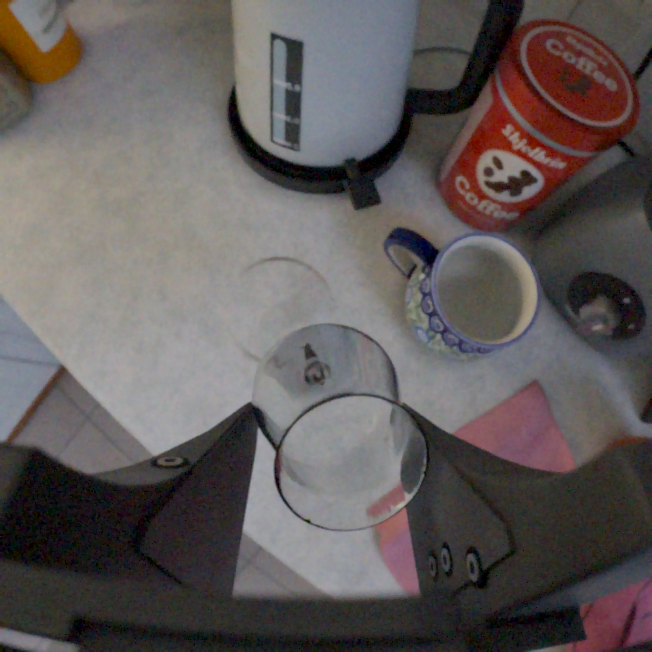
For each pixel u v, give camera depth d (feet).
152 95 1.272
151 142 1.240
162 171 1.225
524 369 1.189
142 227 1.191
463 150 1.029
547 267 1.132
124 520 0.173
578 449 1.158
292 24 0.697
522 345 1.200
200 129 1.257
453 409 1.157
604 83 0.729
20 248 1.157
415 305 1.009
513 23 0.744
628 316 0.954
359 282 1.201
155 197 1.209
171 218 1.201
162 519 0.209
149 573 0.194
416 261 1.222
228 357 1.144
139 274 1.167
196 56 1.308
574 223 1.006
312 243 1.212
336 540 1.079
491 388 1.173
